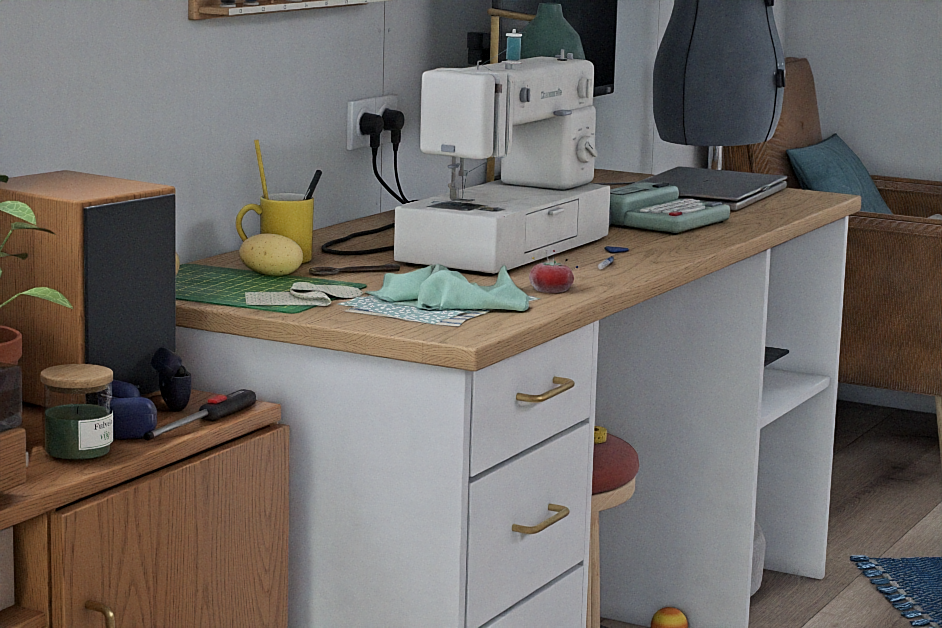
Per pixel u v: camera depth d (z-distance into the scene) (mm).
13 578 2320
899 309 4700
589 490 3051
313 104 3463
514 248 3125
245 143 3302
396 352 2689
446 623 2736
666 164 4825
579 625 3075
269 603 2707
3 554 2300
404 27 3695
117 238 2596
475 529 2734
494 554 2793
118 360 2628
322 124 3495
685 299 3684
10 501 2265
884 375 4751
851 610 3945
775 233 3564
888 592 4037
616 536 3828
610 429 3796
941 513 4558
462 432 2675
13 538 2340
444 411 2682
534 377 2835
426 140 3102
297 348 2771
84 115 2940
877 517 4517
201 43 3165
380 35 3626
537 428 2863
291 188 3436
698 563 3760
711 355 3679
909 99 5296
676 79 4180
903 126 5315
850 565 4200
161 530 2474
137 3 3014
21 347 2502
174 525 2496
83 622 2361
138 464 2441
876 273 4706
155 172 3103
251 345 2805
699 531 3749
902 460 4960
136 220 2618
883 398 5451
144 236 2634
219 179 3251
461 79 3058
